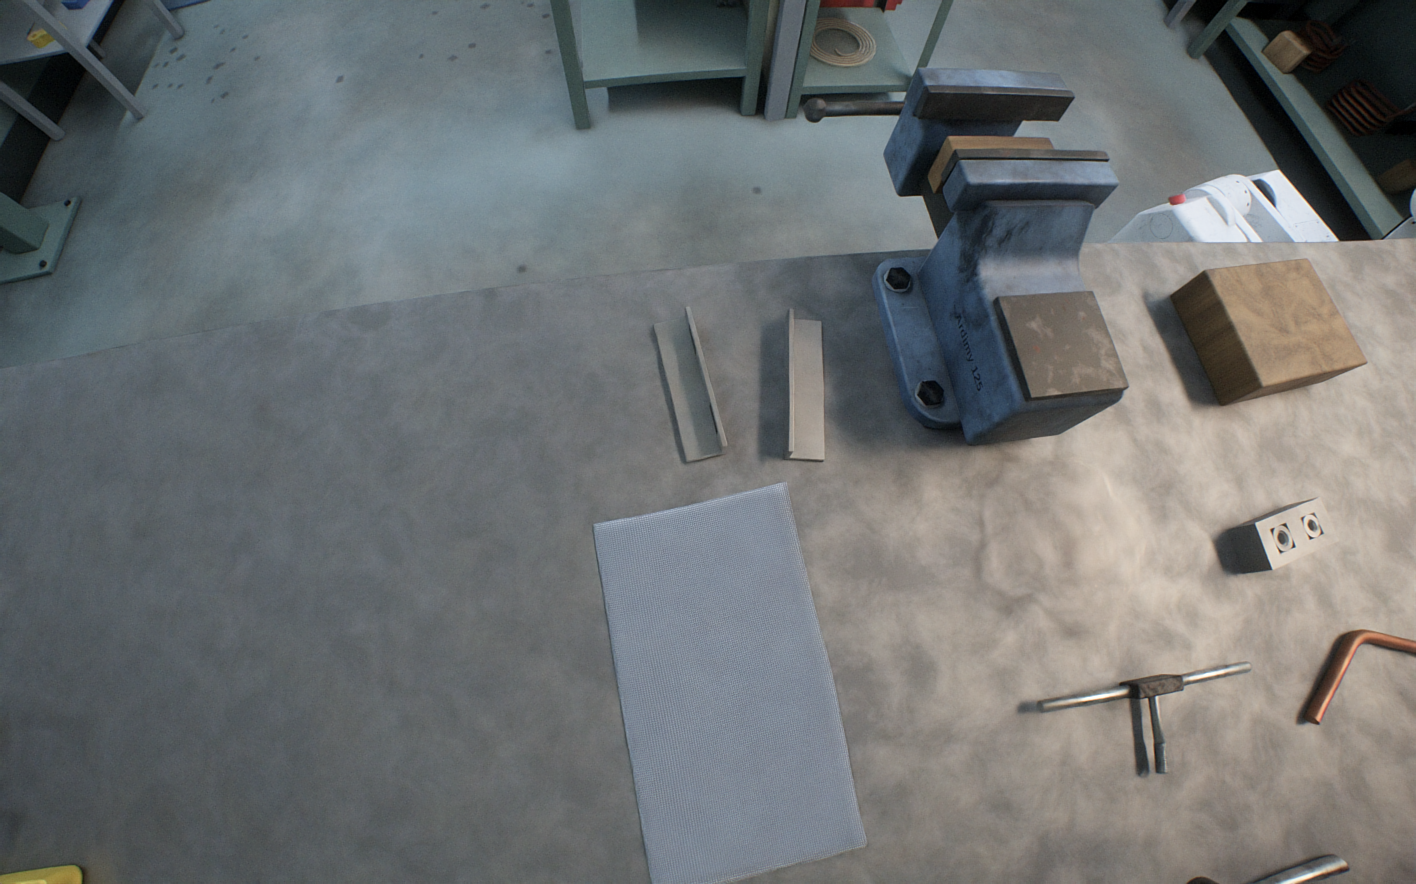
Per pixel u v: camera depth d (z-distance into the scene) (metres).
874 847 0.344
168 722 0.366
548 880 0.339
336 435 0.444
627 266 1.549
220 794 0.350
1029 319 0.356
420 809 0.353
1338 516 0.411
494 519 0.421
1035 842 0.340
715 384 0.456
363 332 0.475
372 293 1.533
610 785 0.360
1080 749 0.360
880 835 0.347
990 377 0.374
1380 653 0.371
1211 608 0.389
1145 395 0.451
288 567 0.408
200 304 1.537
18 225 1.541
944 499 0.424
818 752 0.363
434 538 0.416
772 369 0.460
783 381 0.457
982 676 0.380
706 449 0.433
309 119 1.783
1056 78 0.378
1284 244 0.512
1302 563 0.398
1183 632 0.384
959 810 0.350
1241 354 0.416
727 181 1.647
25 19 1.638
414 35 1.918
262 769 0.358
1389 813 0.333
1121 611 0.392
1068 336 0.352
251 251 1.596
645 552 0.409
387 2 2.004
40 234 1.619
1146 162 1.707
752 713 0.373
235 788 0.352
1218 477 0.425
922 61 1.545
